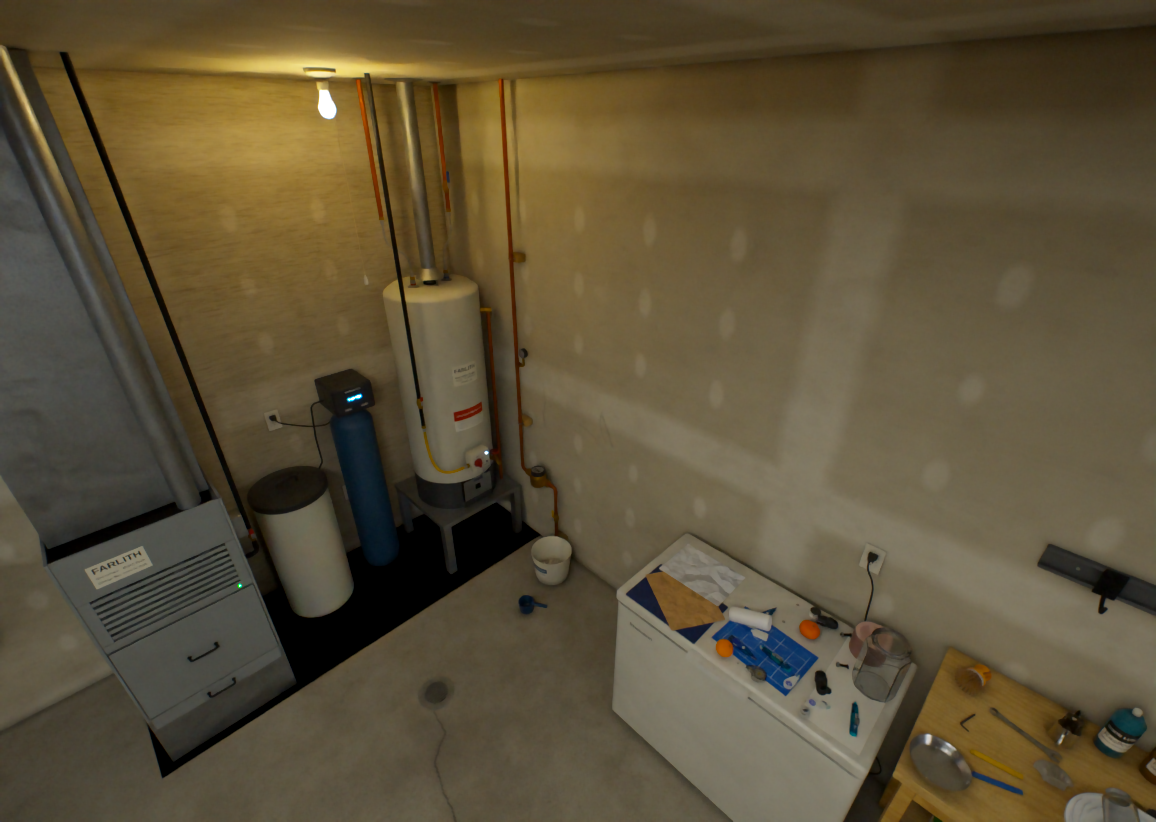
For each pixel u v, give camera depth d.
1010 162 1.321
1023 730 1.597
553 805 2.212
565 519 3.375
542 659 2.815
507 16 0.997
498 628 2.988
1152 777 1.463
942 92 1.367
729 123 1.782
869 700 1.732
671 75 1.869
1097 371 1.339
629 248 2.265
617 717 2.540
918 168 1.457
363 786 2.276
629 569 3.067
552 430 3.139
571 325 2.699
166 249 2.297
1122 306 1.268
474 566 3.406
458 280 2.906
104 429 1.850
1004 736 1.582
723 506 2.387
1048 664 1.653
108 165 1.624
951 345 1.545
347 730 2.486
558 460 3.202
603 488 2.978
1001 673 1.765
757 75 1.668
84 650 2.612
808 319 1.819
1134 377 1.295
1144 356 1.270
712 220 1.947
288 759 2.372
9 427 1.676
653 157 2.032
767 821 1.963
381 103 2.704
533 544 3.584
